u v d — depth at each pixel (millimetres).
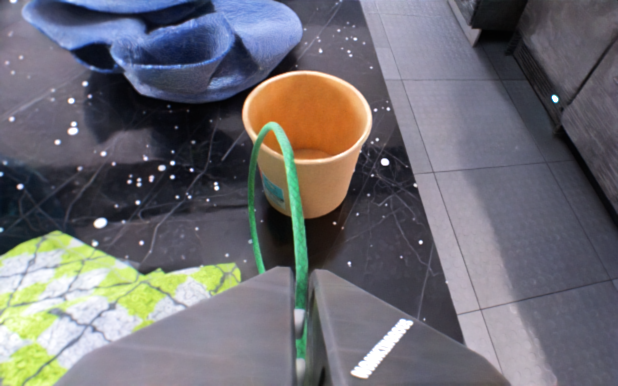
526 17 1858
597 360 1179
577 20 1558
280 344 61
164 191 221
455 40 2068
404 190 261
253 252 212
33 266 170
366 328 73
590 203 1571
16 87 240
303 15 353
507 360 1117
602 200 1583
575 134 1603
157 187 222
